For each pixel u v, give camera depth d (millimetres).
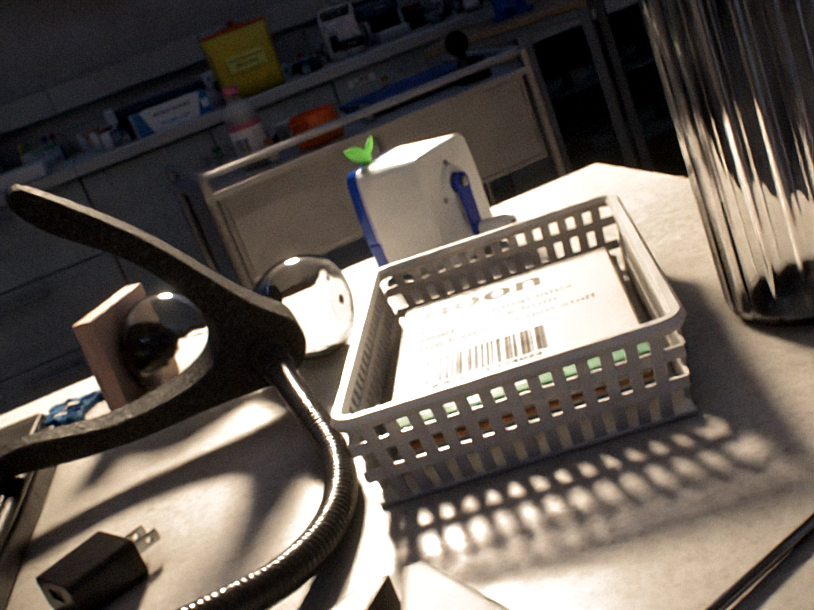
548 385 484
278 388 616
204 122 3300
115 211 3292
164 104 3315
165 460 665
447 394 481
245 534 532
